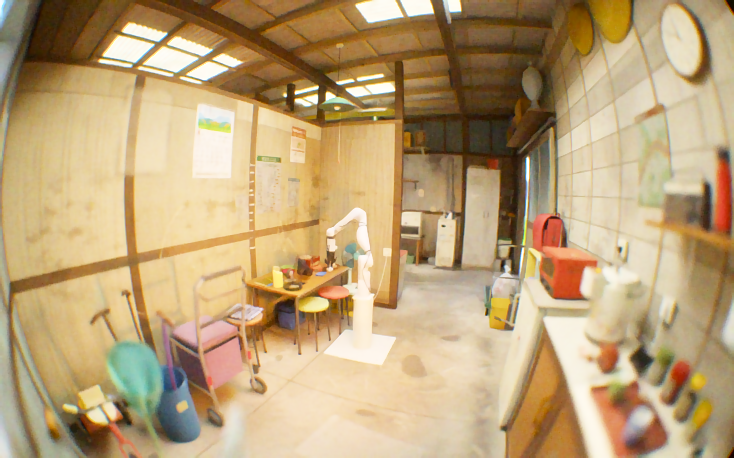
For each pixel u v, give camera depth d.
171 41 1.926
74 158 0.906
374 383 1.885
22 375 0.254
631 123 0.841
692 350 0.321
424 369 2.050
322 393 1.748
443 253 4.966
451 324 2.840
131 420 1.013
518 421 1.054
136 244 1.373
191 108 1.639
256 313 2.029
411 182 5.618
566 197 2.027
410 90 4.044
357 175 3.237
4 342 0.197
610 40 0.782
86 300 1.019
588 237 1.503
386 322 2.926
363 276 2.273
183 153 1.652
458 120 5.182
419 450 1.215
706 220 0.304
